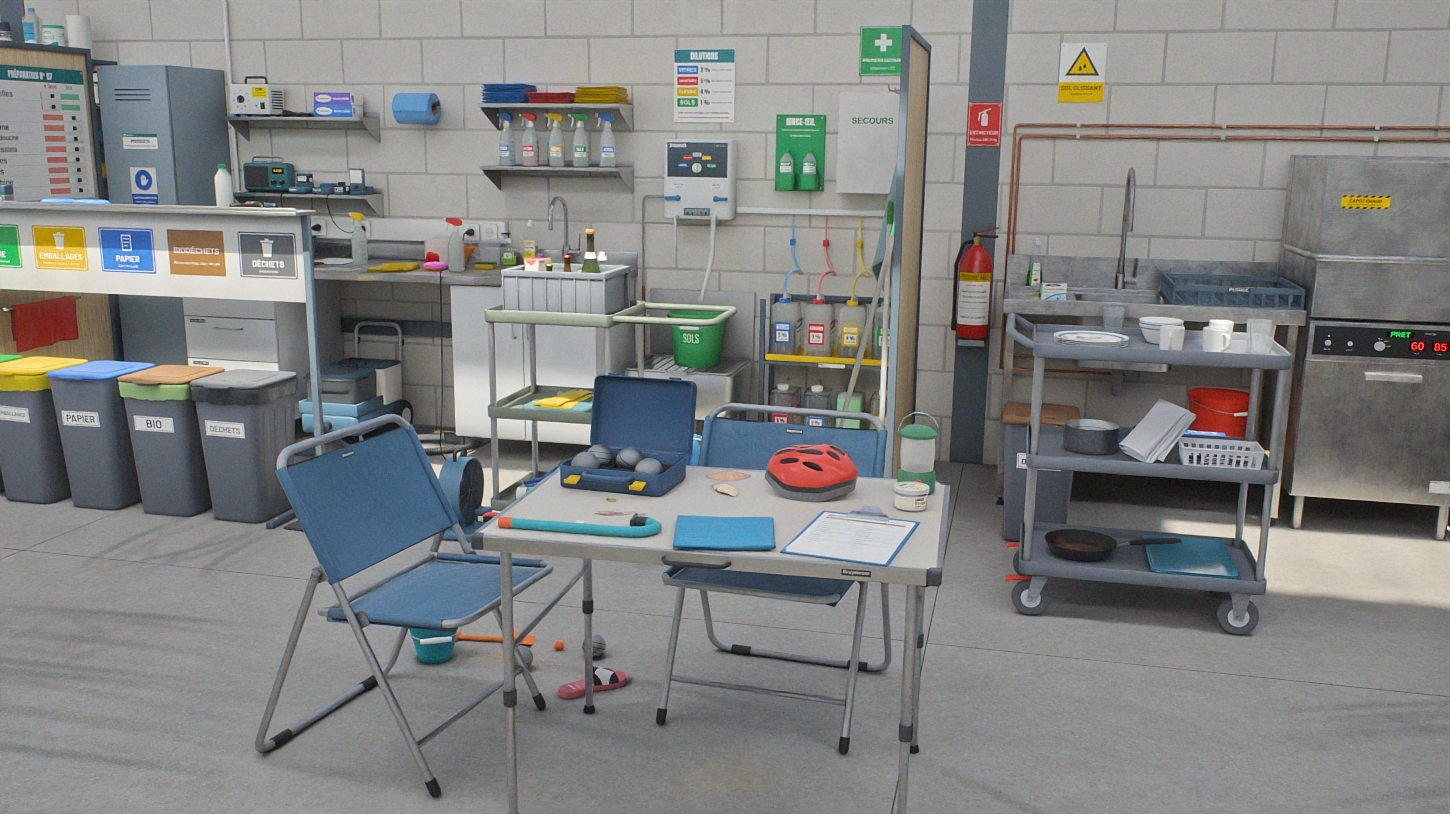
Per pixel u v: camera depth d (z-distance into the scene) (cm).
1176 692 353.3
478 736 322.8
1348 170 469.6
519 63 616.1
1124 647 384.5
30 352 592.5
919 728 329.8
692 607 413.6
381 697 344.6
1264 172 545.9
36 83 585.0
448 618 290.1
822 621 402.8
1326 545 485.3
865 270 593.1
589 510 282.7
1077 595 428.5
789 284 606.9
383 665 365.5
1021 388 590.6
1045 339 414.5
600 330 576.1
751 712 338.0
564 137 618.5
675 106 601.3
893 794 296.3
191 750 313.8
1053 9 552.4
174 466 500.1
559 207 626.7
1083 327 426.1
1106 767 310.2
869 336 602.8
